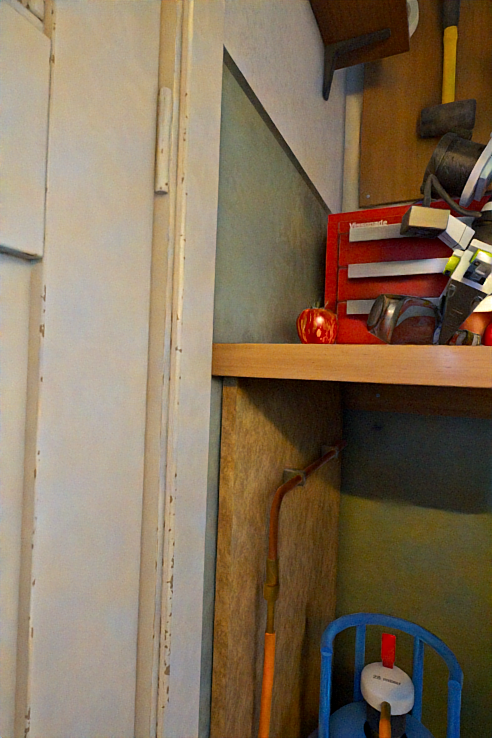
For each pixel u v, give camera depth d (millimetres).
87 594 311
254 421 504
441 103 903
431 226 459
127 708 357
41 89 261
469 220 660
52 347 275
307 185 738
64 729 295
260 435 523
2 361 256
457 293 429
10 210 245
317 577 814
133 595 359
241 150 493
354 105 996
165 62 369
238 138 485
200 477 409
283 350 404
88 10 293
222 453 463
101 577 323
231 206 475
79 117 289
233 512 459
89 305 303
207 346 413
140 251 353
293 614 677
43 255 268
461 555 887
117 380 332
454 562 892
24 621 269
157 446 366
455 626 889
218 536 463
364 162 968
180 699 389
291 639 671
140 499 364
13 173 246
